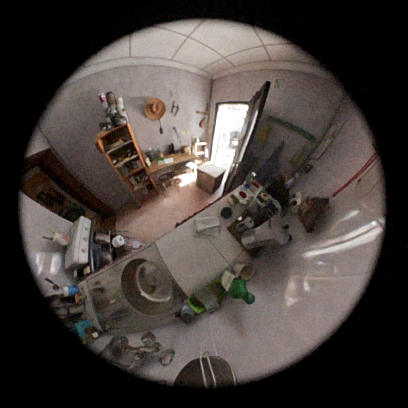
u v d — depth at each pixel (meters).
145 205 1.451
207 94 0.651
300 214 0.165
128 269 0.265
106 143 0.415
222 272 0.299
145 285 0.285
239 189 0.634
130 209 1.347
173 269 0.300
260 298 0.098
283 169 0.723
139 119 0.552
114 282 0.152
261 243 0.262
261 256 0.300
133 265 0.310
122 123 0.344
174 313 0.143
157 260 0.317
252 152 1.017
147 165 1.091
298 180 0.425
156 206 1.463
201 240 0.410
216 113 0.975
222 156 3.355
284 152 0.587
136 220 1.224
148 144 0.982
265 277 0.163
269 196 0.470
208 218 0.475
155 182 1.715
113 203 1.132
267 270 0.186
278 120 0.378
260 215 0.345
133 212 1.316
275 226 0.200
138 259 0.324
